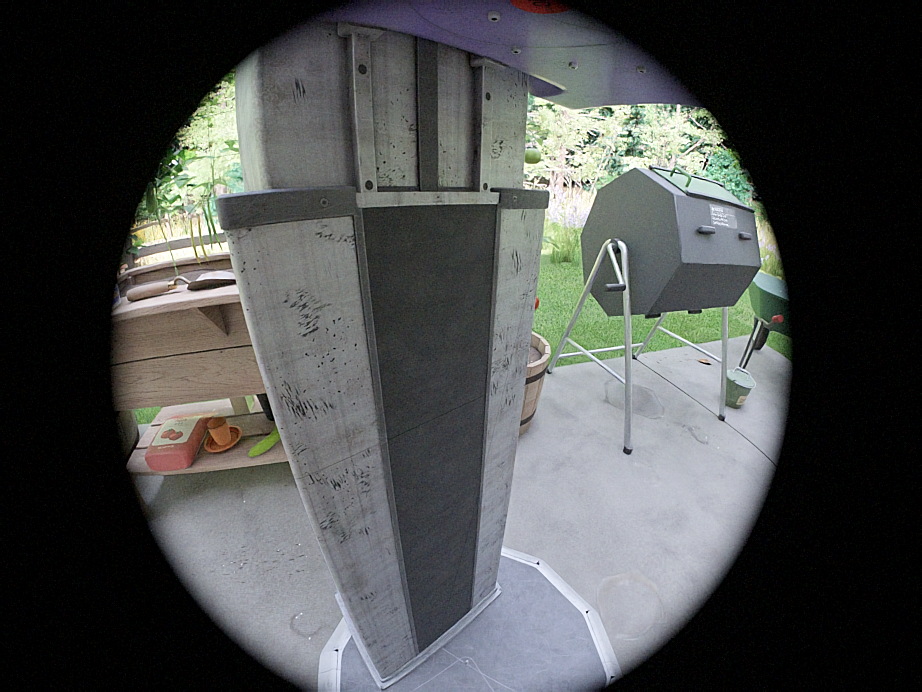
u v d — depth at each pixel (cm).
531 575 60.2
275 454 98.6
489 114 21.0
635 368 186.6
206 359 72.3
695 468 114.3
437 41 16.0
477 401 31.3
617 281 125.8
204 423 103.4
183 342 68.9
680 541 87.9
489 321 28.3
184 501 98.6
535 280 30.6
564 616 52.8
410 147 19.3
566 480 113.1
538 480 113.5
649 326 246.7
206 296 56.2
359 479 24.9
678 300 110.8
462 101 20.2
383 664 40.3
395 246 19.9
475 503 38.6
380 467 25.9
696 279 104.1
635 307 117.8
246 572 80.1
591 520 97.9
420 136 19.1
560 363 194.4
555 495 107.4
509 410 36.0
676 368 186.3
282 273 16.2
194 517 93.6
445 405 28.4
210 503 99.6
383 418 24.1
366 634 34.1
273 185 15.3
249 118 14.9
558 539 92.6
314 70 14.3
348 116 16.3
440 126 20.0
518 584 58.7
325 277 17.8
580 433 135.8
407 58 16.9
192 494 101.9
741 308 306.3
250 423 111.8
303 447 20.6
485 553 46.8
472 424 32.2
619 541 90.5
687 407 150.3
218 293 57.5
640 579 79.2
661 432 134.5
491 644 49.2
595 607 74.0
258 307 16.0
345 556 27.0
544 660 46.3
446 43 16.2
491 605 55.3
